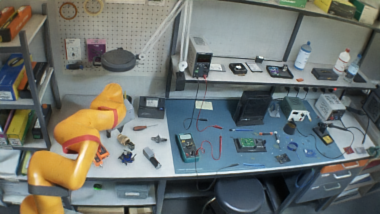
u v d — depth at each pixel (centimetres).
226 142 148.2
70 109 150.2
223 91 178.6
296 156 146.4
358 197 221.6
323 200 208.2
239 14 144.2
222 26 147.7
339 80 160.4
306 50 150.8
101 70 151.7
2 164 154.3
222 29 148.9
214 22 145.4
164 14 136.1
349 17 131.9
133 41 143.3
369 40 166.2
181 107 166.0
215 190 156.8
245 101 149.6
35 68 131.4
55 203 70.9
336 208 220.4
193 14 140.6
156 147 138.5
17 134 128.8
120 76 158.8
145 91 168.9
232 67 145.5
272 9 144.7
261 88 182.1
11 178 151.9
